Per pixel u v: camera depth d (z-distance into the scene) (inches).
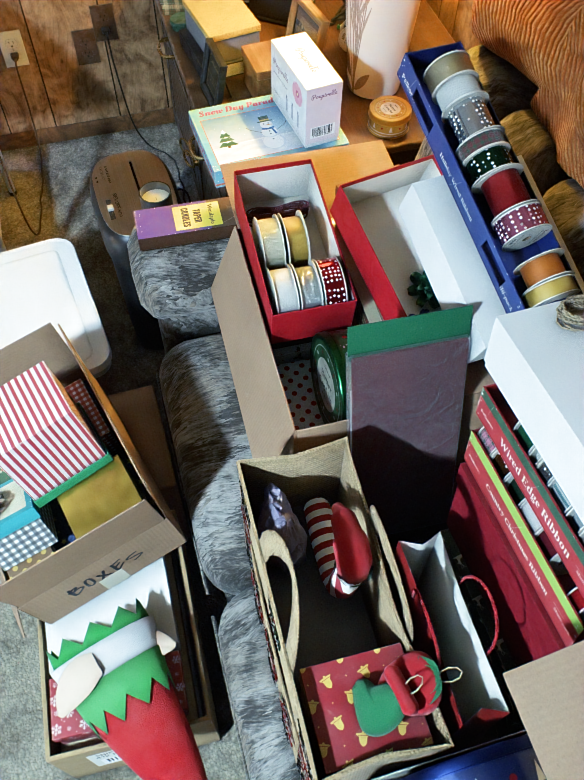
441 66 45.07
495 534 39.83
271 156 65.87
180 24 78.97
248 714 48.42
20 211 95.68
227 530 54.49
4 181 98.79
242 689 49.27
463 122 44.68
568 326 33.85
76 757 53.41
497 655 42.22
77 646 52.15
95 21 91.35
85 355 67.95
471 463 41.60
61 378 59.28
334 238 52.42
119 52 95.60
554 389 31.73
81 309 70.94
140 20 93.01
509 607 40.69
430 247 45.93
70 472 50.58
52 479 50.07
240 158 65.69
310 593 45.93
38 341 55.35
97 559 51.76
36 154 101.87
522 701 29.74
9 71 93.65
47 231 93.76
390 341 43.19
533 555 36.74
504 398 39.28
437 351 44.02
